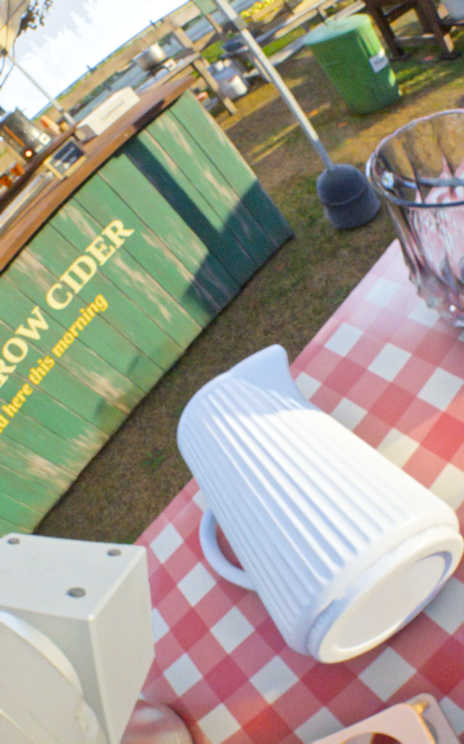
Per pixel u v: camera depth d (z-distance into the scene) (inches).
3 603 4.90
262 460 10.00
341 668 9.95
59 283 63.20
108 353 72.27
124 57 160.03
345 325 16.43
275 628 11.61
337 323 16.70
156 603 14.18
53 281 62.56
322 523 8.16
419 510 7.82
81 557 6.97
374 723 6.16
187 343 79.77
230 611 12.66
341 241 74.49
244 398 11.92
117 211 63.50
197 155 66.22
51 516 77.45
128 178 62.15
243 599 12.68
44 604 5.00
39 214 55.66
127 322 71.96
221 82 144.38
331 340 16.42
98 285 66.76
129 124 57.57
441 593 9.75
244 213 75.20
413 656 9.17
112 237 64.80
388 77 87.92
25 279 60.04
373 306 16.17
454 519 8.41
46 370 67.37
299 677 10.36
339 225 75.35
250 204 75.06
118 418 78.09
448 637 8.98
